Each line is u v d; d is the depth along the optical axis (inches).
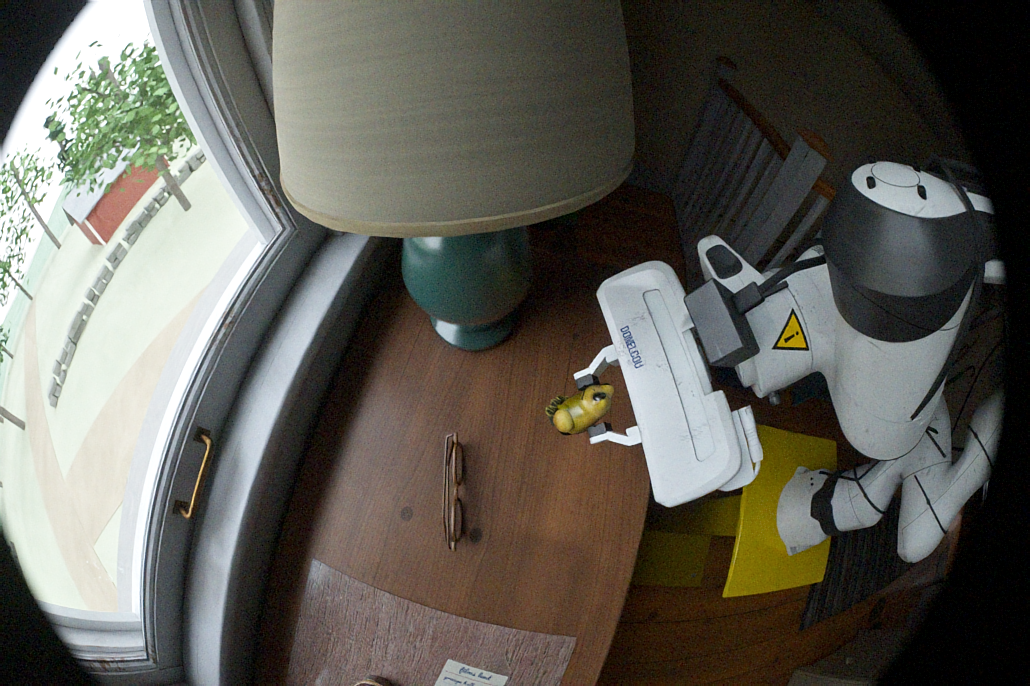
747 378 7.31
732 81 40.39
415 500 14.00
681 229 65.32
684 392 8.53
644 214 68.50
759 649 23.12
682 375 8.69
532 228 36.45
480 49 3.62
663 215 68.60
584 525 13.23
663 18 35.34
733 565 14.31
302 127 4.78
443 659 10.03
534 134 4.87
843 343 3.93
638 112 57.21
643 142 63.48
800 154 21.67
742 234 37.28
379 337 18.15
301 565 12.07
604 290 10.95
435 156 4.89
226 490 10.22
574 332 18.03
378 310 19.02
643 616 31.80
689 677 24.15
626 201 70.62
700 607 30.88
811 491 13.20
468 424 15.75
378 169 5.08
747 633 25.95
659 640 29.24
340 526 13.25
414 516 13.63
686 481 7.68
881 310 2.35
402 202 5.51
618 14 4.03
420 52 3.56
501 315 13.79
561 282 19.69
